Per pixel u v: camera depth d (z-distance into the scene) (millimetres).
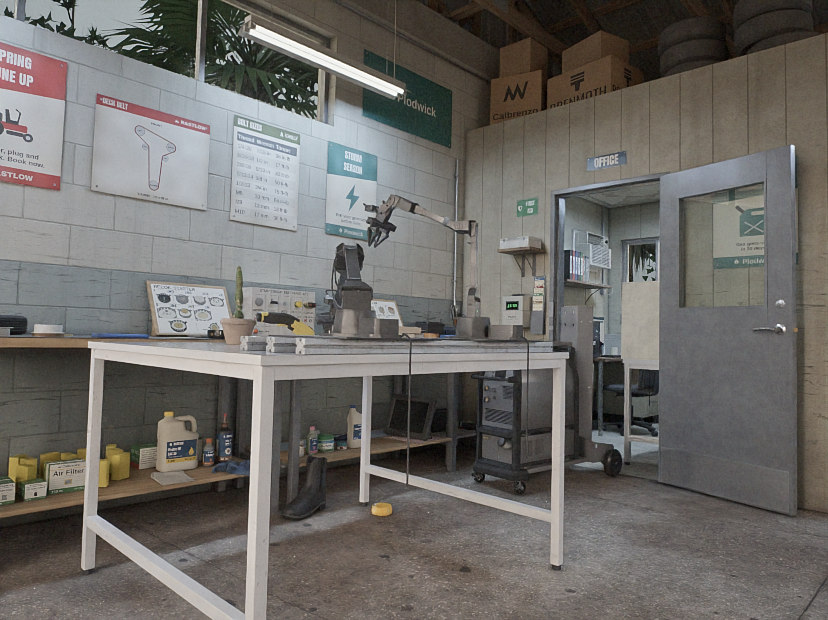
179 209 3324
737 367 3435
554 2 6148
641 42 6344
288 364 1461
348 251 2047
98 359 2247
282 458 3260
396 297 4544
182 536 2646
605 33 4584
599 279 6953
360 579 2234
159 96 3252
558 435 2390
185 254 3345
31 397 2789
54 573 2210
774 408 3248
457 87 5118
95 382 2238
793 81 3477
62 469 2475
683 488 3726
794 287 3213
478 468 3677
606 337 6690
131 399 3119
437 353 1866
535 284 4613
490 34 5822
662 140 3996
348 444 3611
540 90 4936
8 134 2734
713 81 3788
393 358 1717
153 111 3221
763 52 3596
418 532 2782
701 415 3611
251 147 3653
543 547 2623
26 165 2785
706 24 4129
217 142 3496
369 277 4347
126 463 2749
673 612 2021
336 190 4131
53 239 2867
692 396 3668
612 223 7120
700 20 4135
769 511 3257
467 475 3941
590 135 4366
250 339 1714
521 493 3501
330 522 2896
